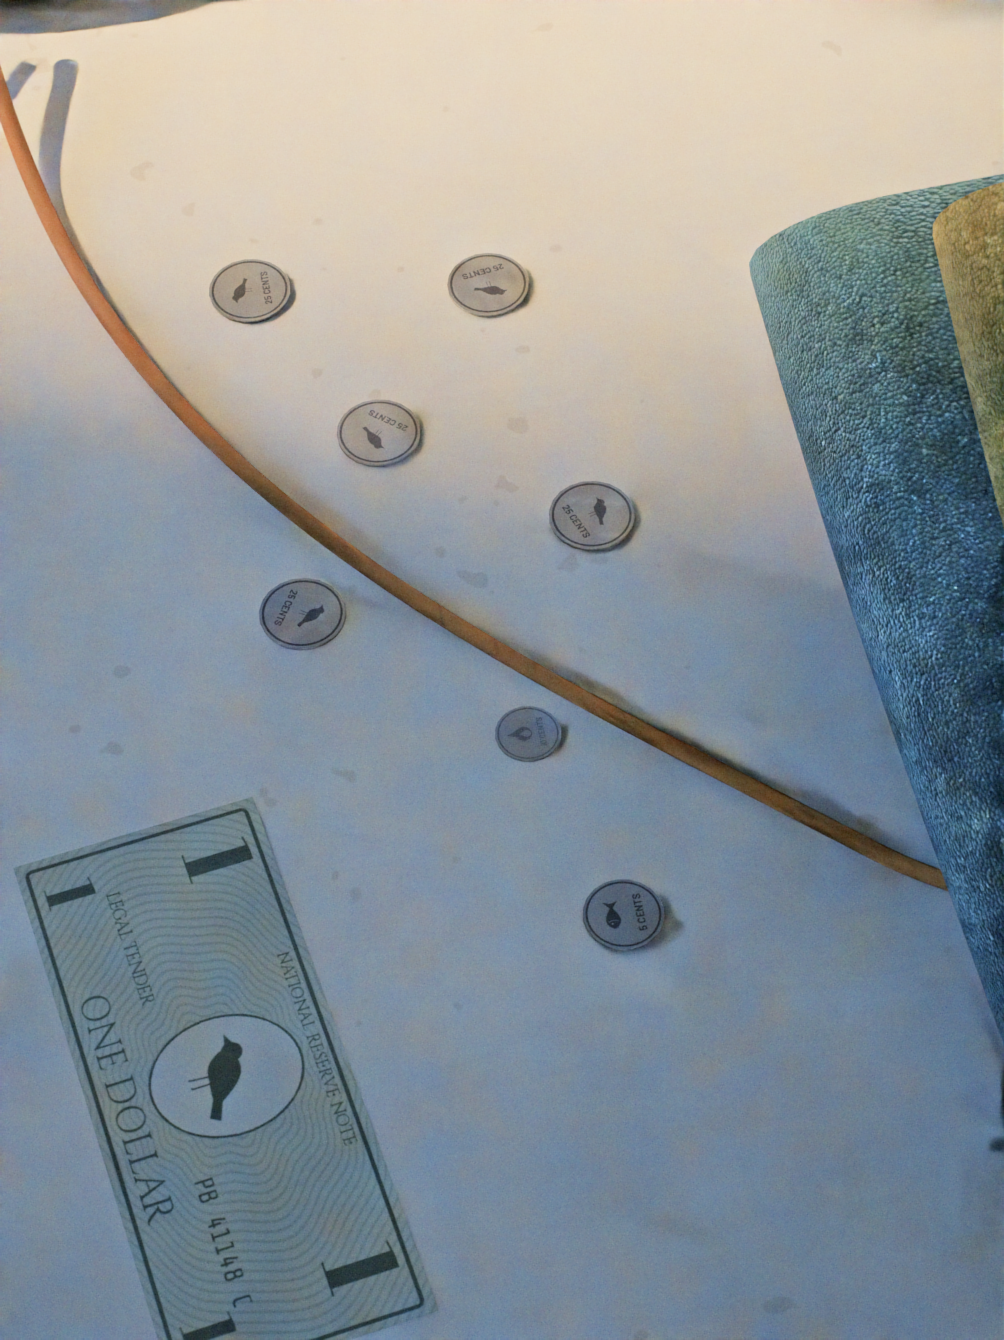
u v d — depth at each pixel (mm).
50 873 561
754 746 570
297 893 558
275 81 661
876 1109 532
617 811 564
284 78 662
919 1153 527
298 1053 541
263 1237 523
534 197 642
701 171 644
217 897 557
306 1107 535
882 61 658
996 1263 516
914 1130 529
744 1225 521
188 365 622
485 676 581
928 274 553
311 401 616
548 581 591
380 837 563
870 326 550
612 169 645
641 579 591
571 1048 540
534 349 621
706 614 586
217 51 666
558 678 573
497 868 559
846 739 570
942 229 523
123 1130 534
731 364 617
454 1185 527
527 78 659
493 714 576
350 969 549
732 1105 533
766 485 601
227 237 639
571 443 608
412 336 624
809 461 564
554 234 636
